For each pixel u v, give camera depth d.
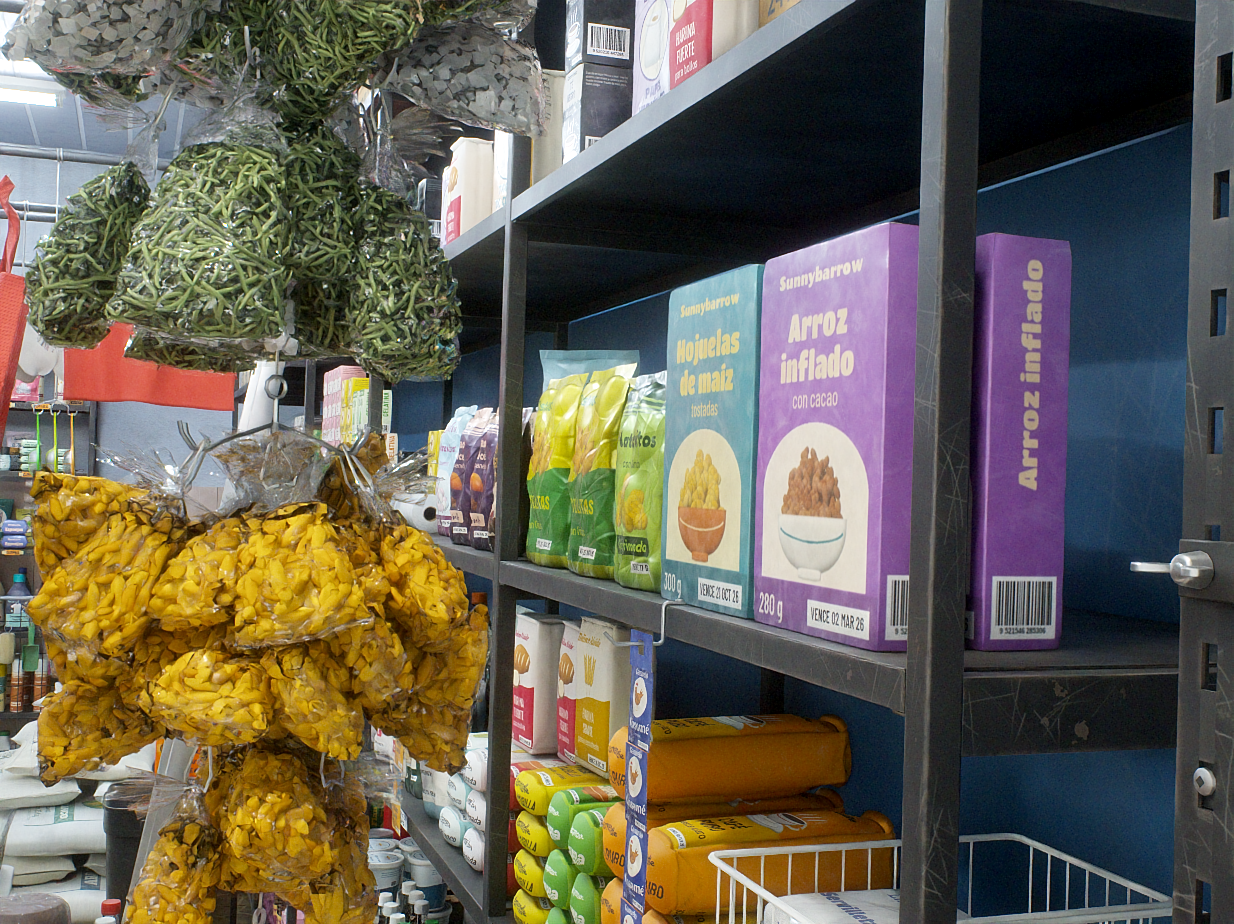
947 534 0.795
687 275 2.215
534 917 1.610
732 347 1.116
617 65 1.583
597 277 2.349
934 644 0.792
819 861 1.271
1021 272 0.923
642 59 1.486
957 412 0.797
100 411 6.521
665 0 1.427
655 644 1.169
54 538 0.934
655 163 1.490
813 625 0.968
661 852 1.240
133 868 4.854
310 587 0.848
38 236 6.434
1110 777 1.261
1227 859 0.575
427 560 0.929
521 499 1.818
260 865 0.857
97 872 5.330
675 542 1.217
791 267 1.021
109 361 3.263
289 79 0.928
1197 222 0.604
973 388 0.931
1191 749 0.596
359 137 1.157
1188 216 1.193
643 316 2.467
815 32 0.967
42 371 3.859
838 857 1.279
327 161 0.939
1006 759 1.410
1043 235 1.383
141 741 0.944
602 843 1.419
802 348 0.997
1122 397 1.264
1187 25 0.863
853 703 1.710
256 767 0.894
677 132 1.354
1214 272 0.593
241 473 4.146
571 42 1.605
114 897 4.852
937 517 0.793
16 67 5.177
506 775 1.717
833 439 0.949
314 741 0.871
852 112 1.261
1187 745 0.599
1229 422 0.582
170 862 0.918
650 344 2.429
